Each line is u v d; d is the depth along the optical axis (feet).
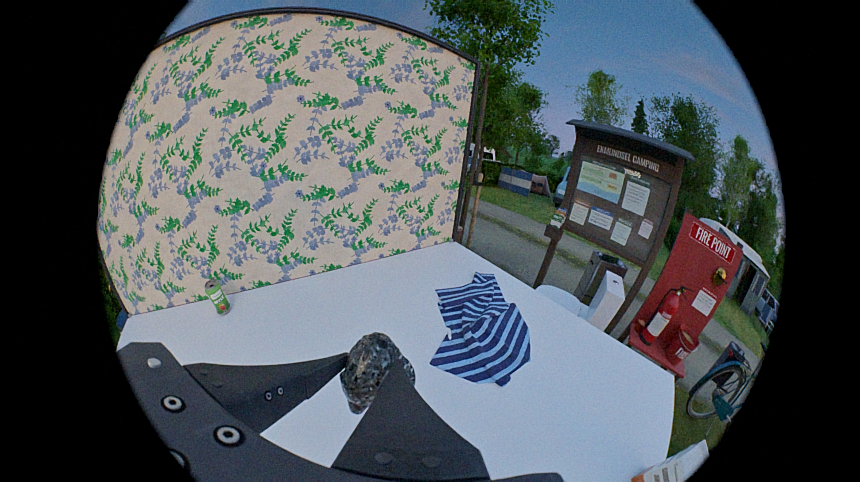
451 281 2.464
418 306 1.983
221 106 0.726
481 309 1.973
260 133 1.167
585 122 3.784
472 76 2.380
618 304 2.857
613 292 2.955
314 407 0.815
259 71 0.836
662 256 13.451
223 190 1.082
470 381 1.247
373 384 0.321
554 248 5.524
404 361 0.626
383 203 2.433
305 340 1.300
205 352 0.648
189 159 0.659
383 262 2.658
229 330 1.004
